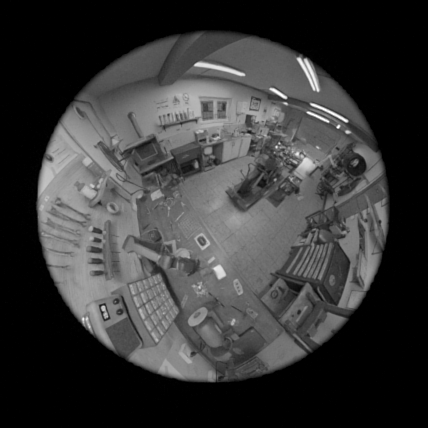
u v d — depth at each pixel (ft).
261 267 4.142
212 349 0.655
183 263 1.031
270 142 11.826
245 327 1.140
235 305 1.500
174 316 0.994
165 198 3.308
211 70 2.315
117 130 3.062
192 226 2.680
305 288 1.596
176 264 1.058
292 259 3.472
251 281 3.788
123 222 1.844
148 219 2.830
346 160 3.097
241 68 1.898
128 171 3.495
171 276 1.900
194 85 3.364
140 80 1.699
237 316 1.335
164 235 2.524
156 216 2.895
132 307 0.582
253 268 4.157
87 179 1.017
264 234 5.185
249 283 3.742
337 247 1.699
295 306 1.358
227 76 3.089
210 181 7.959
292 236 4.943
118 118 2.616
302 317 1.061
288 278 2.616
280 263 4.124
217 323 1.166
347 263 1.234
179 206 3.106
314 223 4.756
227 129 7.859
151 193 3.527
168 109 4.008
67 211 0.479
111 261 0.902
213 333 0.834
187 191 7.356
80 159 0.816
